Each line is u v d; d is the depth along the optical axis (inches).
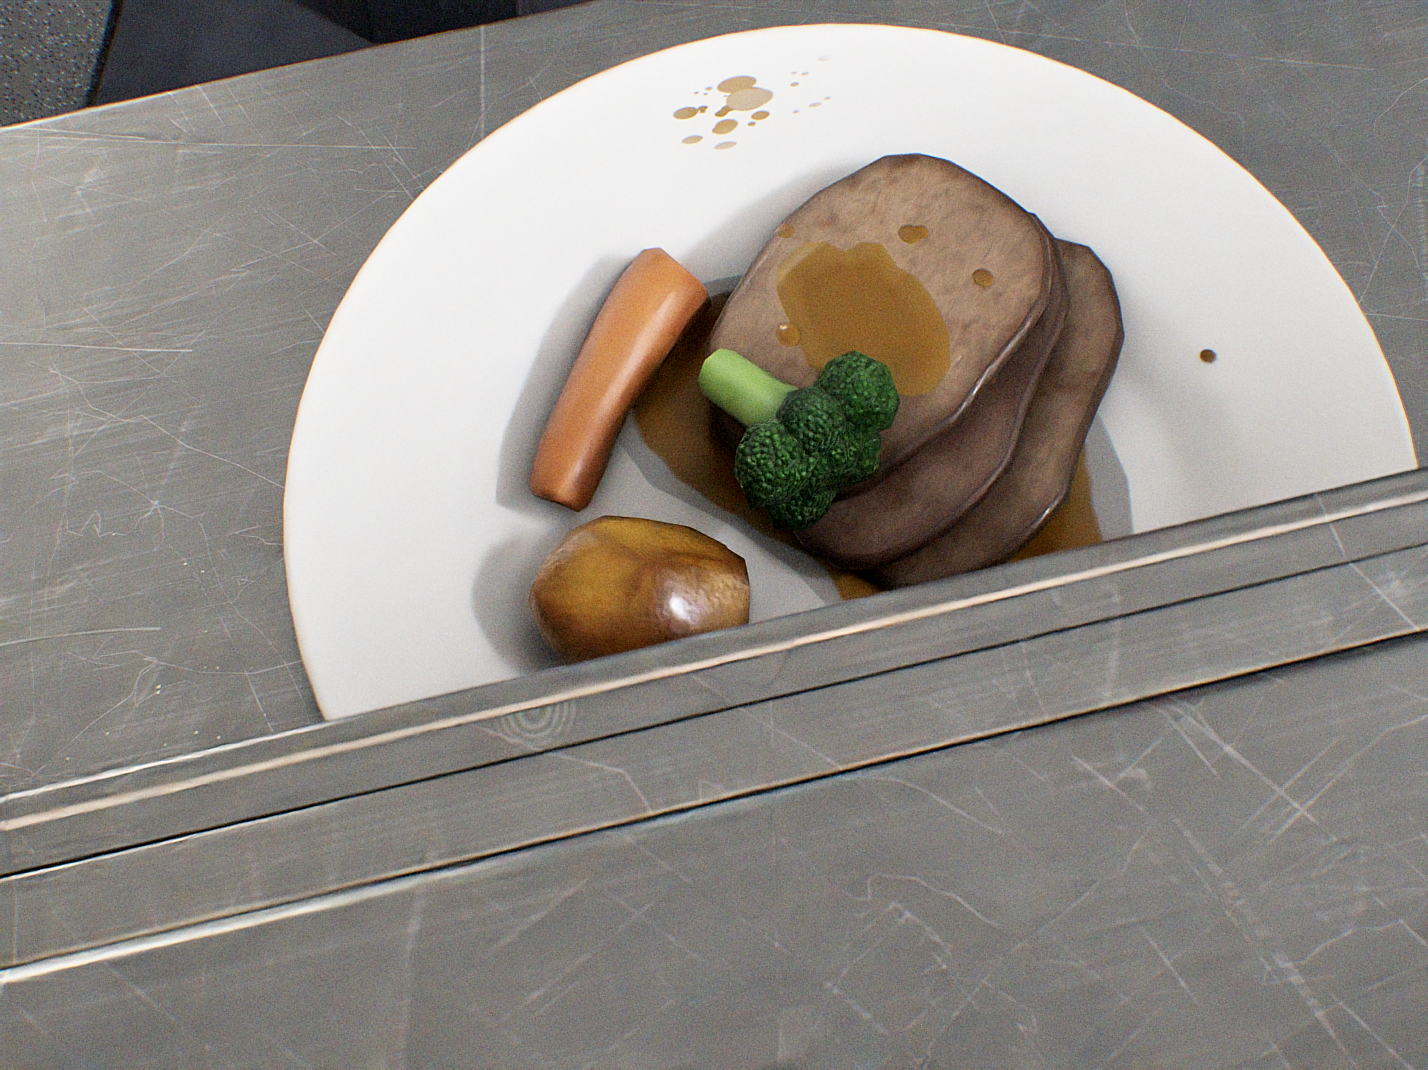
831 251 31.31
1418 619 16.59
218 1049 15.23
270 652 30.55
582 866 15.72
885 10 34.47
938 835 15.80
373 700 29.23
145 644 30.59
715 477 31.15
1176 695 16.24
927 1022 15.31
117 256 32.85
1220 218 31.98
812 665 16.45
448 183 32.02
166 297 32.59
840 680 16.41
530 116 32.43
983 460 30.27
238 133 33.64
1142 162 32.34
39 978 15.41
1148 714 16.15
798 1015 15.33
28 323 32.43
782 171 32.59
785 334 30.90
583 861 15.73
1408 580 16.71
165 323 32.43
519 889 15.65
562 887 15.66
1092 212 32.27
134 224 33.05
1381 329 32.43
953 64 32.87
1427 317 32.51
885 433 30.23
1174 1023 15.31
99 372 32.14
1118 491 31.12
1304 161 33.49
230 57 79.29
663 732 16.26
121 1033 15.27
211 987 15.39
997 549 30.26
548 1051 15.23
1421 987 15.40
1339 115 33.80
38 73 79.70
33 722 30.17
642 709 16.33
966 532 30.40
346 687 29.24
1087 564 16.75
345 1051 15.23
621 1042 15.26
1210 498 30.92
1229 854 15.75
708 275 32.37
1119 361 31.84
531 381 31.56
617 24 34.37
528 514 30.97
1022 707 16.33
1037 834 15.81
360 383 30.96
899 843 15.78
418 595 30.02
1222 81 34.01
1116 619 16.60
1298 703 16.17
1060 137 32.55
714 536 30.86
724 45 32.91
